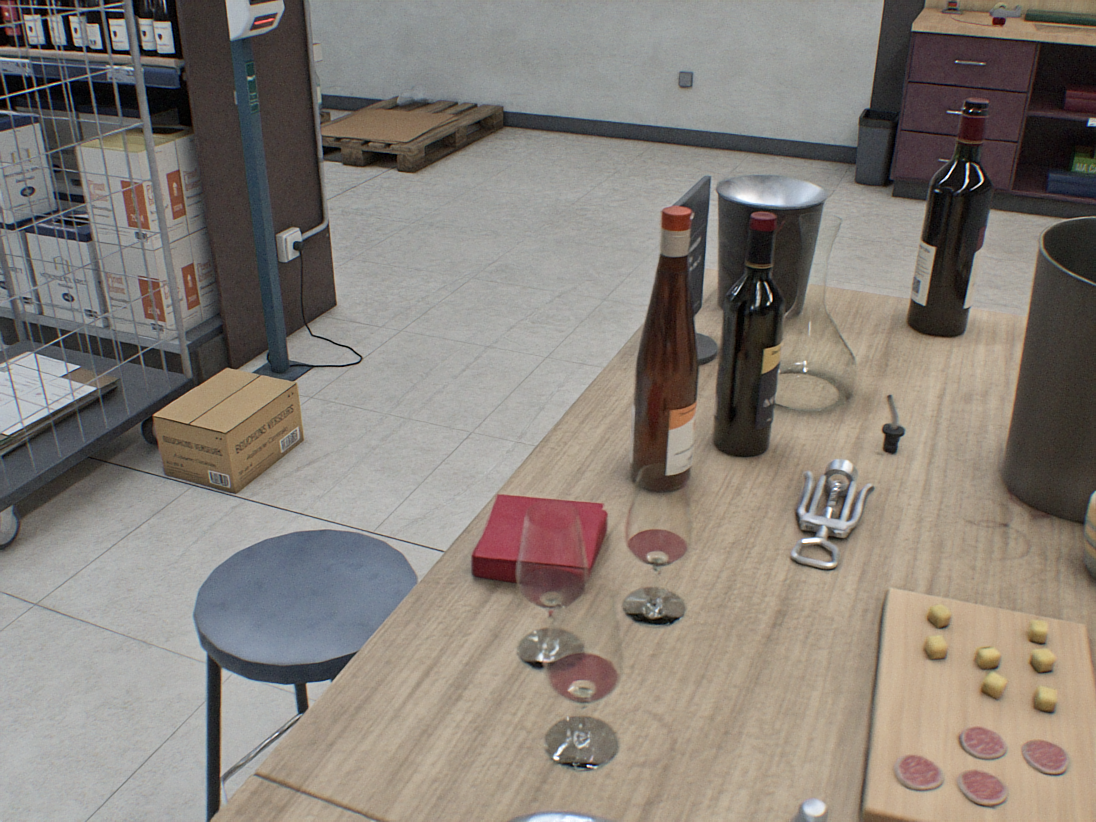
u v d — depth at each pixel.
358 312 4.166
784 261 1.635
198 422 2.954
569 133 6.777
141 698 2.272
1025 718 0.899
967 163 1.545
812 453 1.333
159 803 2.019
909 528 1.186
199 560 2.718
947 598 1.075
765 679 0.970
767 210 1.591
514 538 1.110
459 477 3.084
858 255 4.779
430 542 2.796
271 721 2.218
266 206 3.397
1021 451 1.215
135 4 3.311
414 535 2.824
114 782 2.063
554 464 1.307
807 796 0.849
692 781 0.863
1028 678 0.943
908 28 5.731
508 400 3.511
